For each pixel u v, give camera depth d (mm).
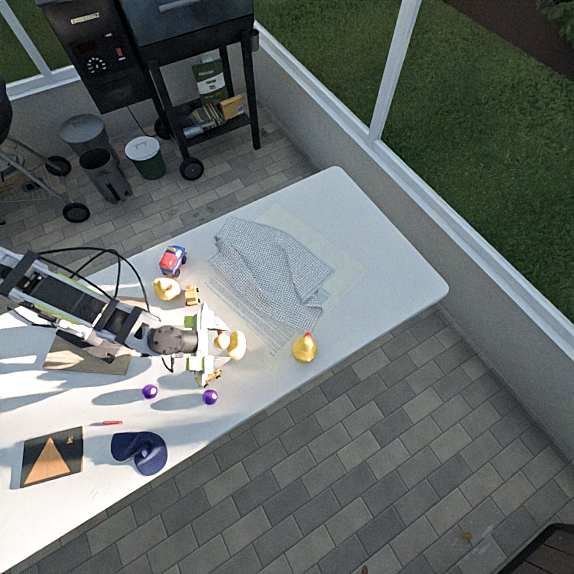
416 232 1713
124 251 1999
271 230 1160
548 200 2172
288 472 1467
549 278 1907
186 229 2073
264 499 1421
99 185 2013
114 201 2144
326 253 1120
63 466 824
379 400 1606
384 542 1352
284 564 1321
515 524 1379
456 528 1374
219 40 1706
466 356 1704
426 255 1729
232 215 1191
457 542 1352
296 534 1365
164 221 2102
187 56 1721
